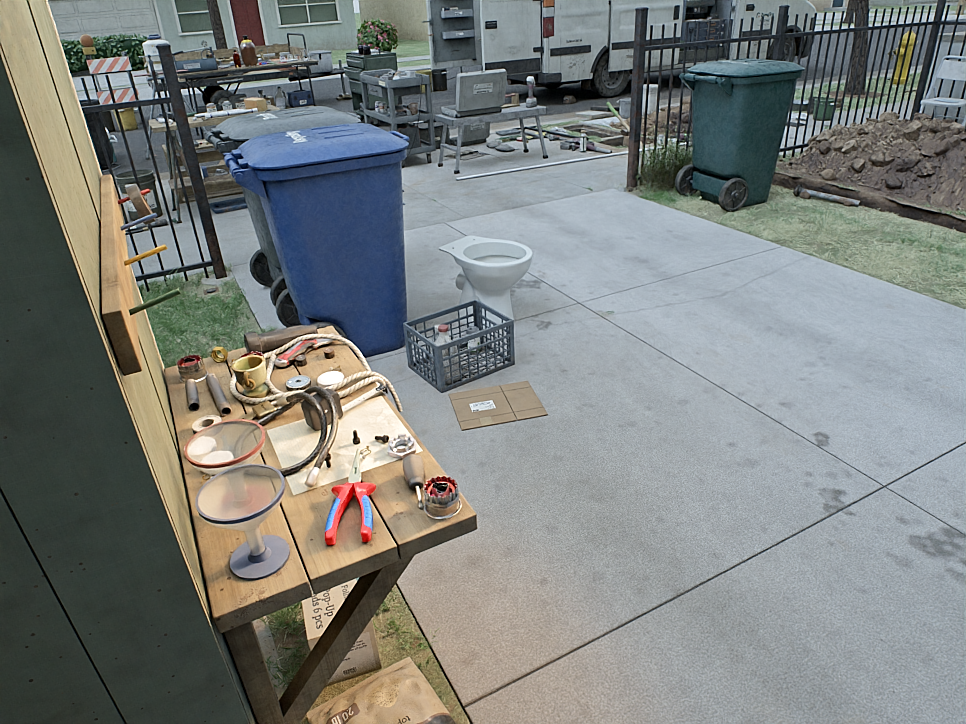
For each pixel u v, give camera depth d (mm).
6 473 615
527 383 2895
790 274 3820
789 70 4536
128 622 745
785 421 2562
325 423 1099
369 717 1518
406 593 1919
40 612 690
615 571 1951
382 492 1004
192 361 1342
